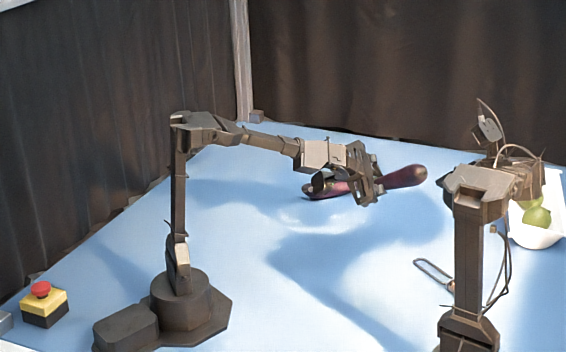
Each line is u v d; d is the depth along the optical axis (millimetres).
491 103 2214
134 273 1770
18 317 1642
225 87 2475
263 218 1972
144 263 1806
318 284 1702
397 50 2272
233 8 2383
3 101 1605
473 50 2160
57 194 1812
